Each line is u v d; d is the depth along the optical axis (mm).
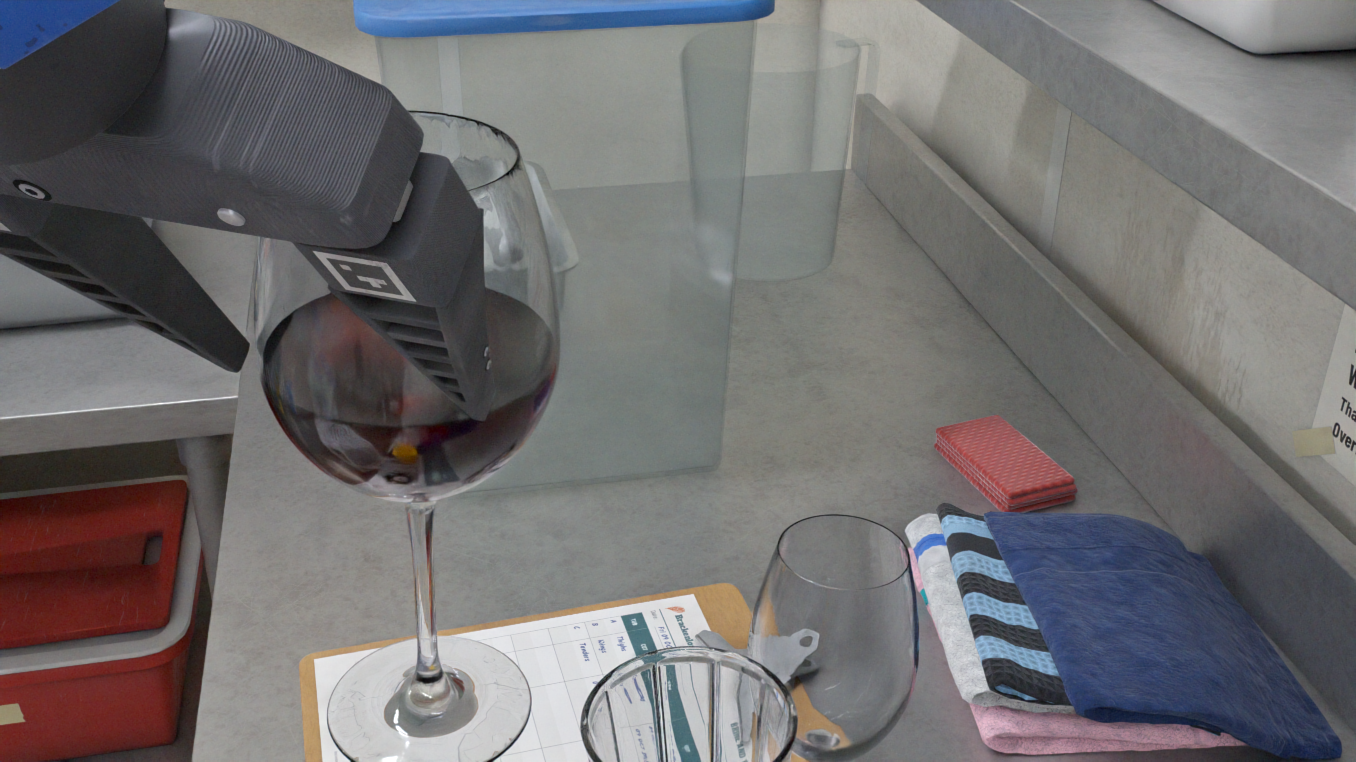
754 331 1420
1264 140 560
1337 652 933
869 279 1530
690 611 1022
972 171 1568
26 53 230
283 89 280
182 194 287
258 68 279
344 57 1952
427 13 933
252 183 275
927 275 1540
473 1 975
